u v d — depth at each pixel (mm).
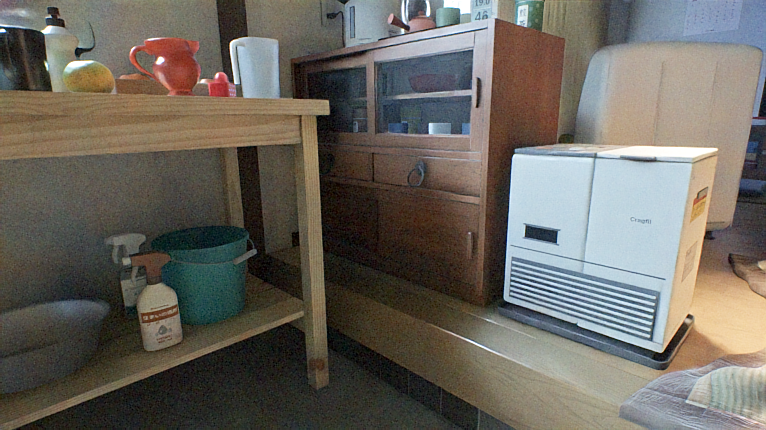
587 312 924
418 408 1139
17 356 800
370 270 1420
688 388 730
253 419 1104
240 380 1271
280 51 1523
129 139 790
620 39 3894
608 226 868
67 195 1150
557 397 827
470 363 973
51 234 1139
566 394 812
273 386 1240
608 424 763
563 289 959
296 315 1185
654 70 1507
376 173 1295
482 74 980
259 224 1571
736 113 1566
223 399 1185
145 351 993
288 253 1612
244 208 1518
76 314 1052
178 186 1350
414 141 1165
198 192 1398
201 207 1413
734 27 3426
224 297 1125
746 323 1031
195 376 1293
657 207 799
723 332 989
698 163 781
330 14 1609
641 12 3864
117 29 1168
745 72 1540
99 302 1038
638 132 1559
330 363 1355
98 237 1217
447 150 1106
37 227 1116
